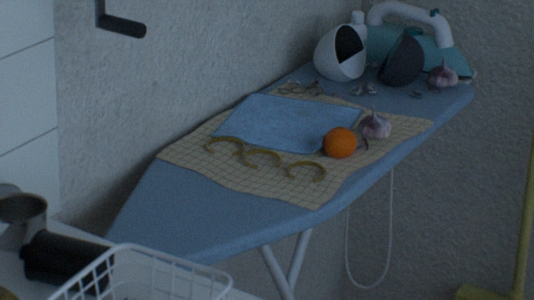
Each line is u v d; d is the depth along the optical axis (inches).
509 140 98.61
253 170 75.47
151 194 72.04
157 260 59.62
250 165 75.57
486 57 97.35
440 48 93.11
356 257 111.53
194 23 79.62
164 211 70.06
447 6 97.85
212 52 82.54
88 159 72.61
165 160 76.30
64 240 56.27
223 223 68.92
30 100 66.20
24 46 64.66
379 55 95.19
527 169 98.54
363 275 111.76
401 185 106.08
